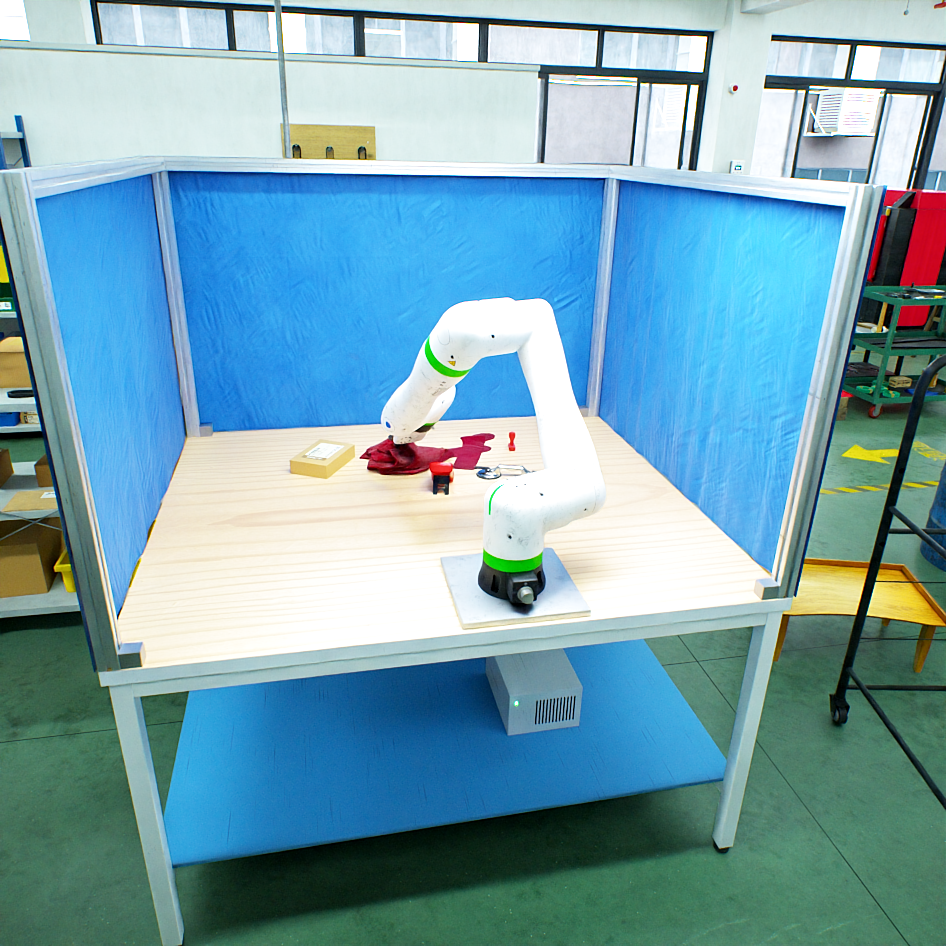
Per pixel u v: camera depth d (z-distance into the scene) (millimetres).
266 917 1850
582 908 1891
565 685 2107
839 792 2254
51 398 1229
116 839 2045
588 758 2044
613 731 2141
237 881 1938
